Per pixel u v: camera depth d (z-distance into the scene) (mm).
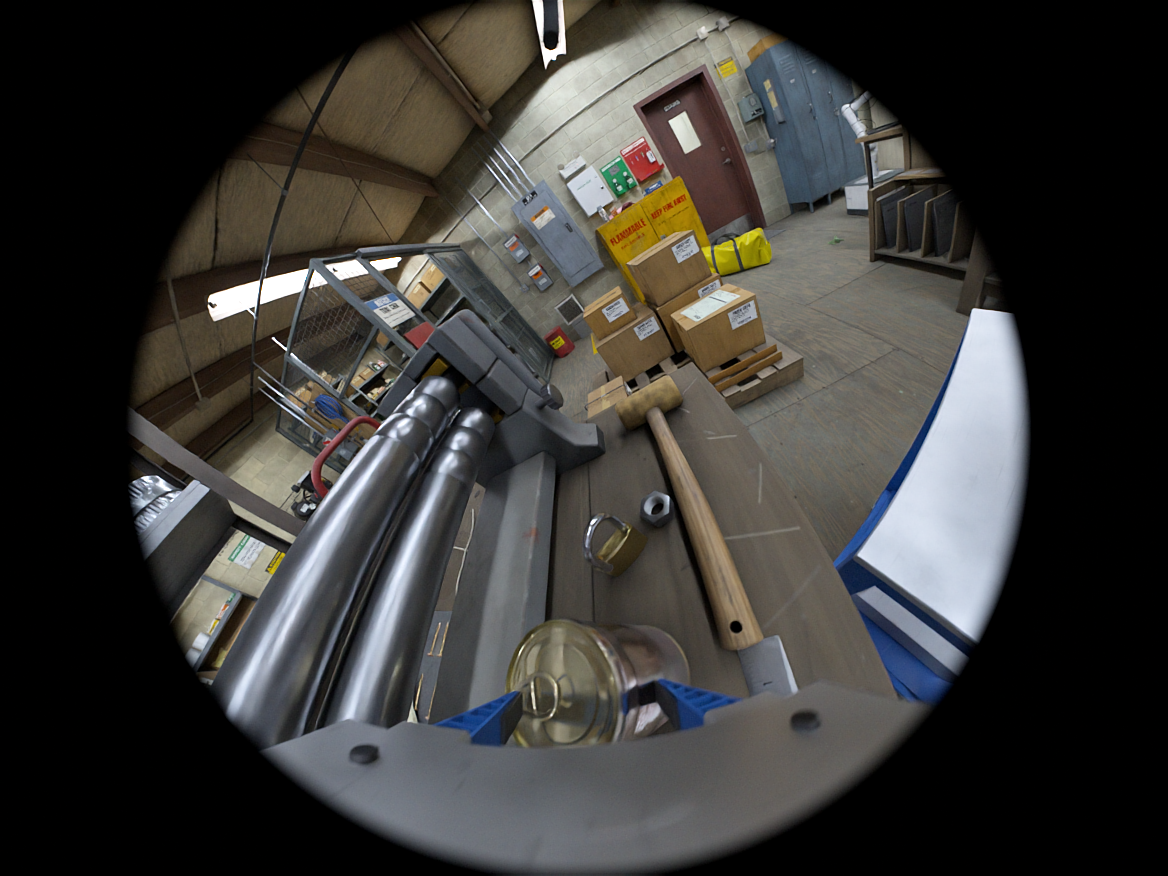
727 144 1801
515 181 2139
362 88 653
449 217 2355
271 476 1727
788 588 127
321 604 82
